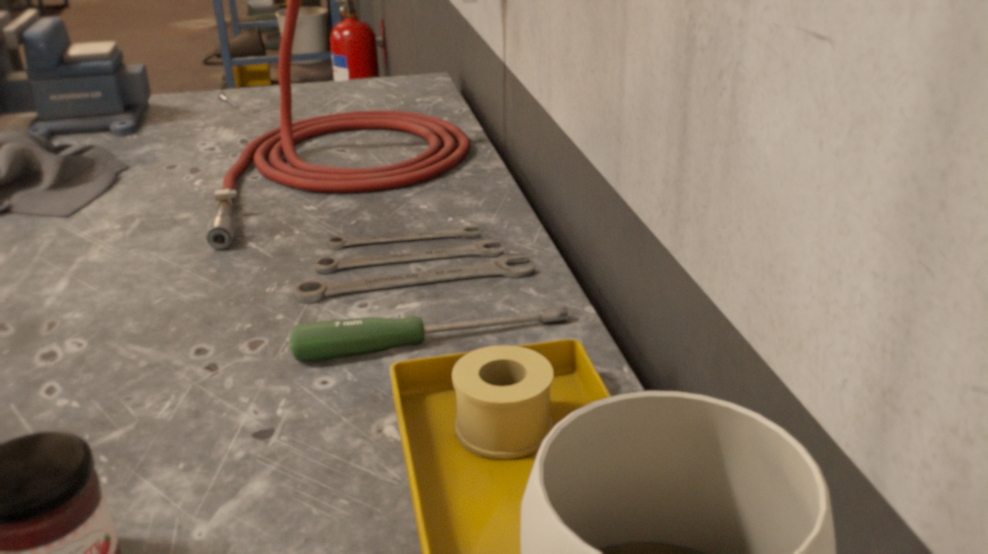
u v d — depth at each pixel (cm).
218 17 431.2
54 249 87.5
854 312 40.1
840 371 41.8
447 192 98.0
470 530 51.7
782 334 47.0
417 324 69.3
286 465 57.7
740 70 48.2
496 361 59.3
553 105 87.7
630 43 64.4
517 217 91.6
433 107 126.0
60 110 118.1
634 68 64.2
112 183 102.0
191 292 78.9
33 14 119.3
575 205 84.0
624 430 36.1
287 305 76.4
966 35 31.2
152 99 133.0
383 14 276.7
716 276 54.3
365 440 59.8
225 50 438.9
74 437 48.0
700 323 57.6
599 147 74.5
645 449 36.7
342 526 52.6
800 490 32.9
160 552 51.1
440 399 63.2
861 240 38.9
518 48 99.8
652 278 65.5
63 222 93.3
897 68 35.2
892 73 35.5
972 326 32.6
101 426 61.8
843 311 41.0
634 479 37.4
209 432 60.9
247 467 57.6
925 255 34.8
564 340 64.8
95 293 79.2
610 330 77.5
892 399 38.0
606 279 76.9
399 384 63.5
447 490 54.7
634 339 71.3
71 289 79.9
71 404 64.2
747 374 51.7
